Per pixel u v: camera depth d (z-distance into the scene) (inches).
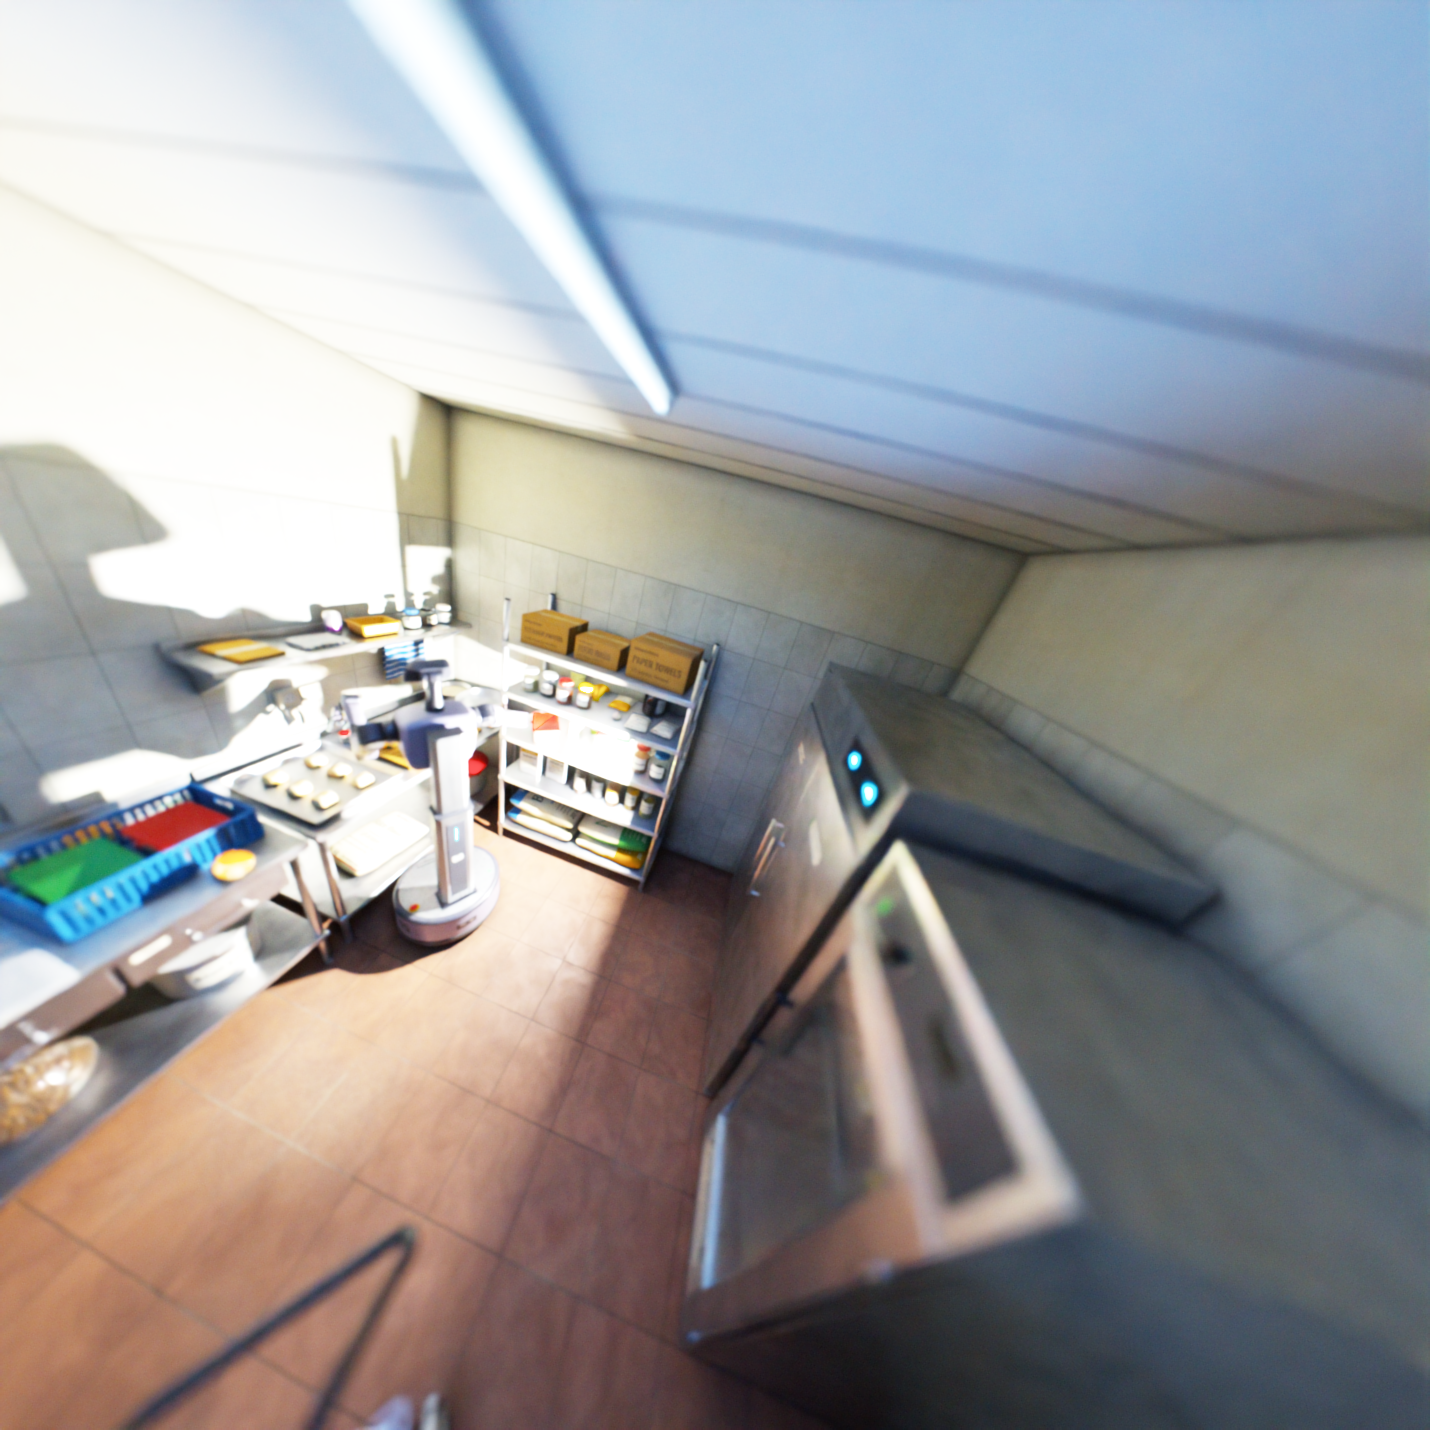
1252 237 12.30
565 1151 53.38
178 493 46.89
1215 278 13.90
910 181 13.82
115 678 46.64
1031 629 60.35
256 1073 51.97
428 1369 37.00
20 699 40.34
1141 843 32.99
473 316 34.84
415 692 95.06
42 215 33.19
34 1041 33.71
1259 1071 19.56
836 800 45.70
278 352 51.54
